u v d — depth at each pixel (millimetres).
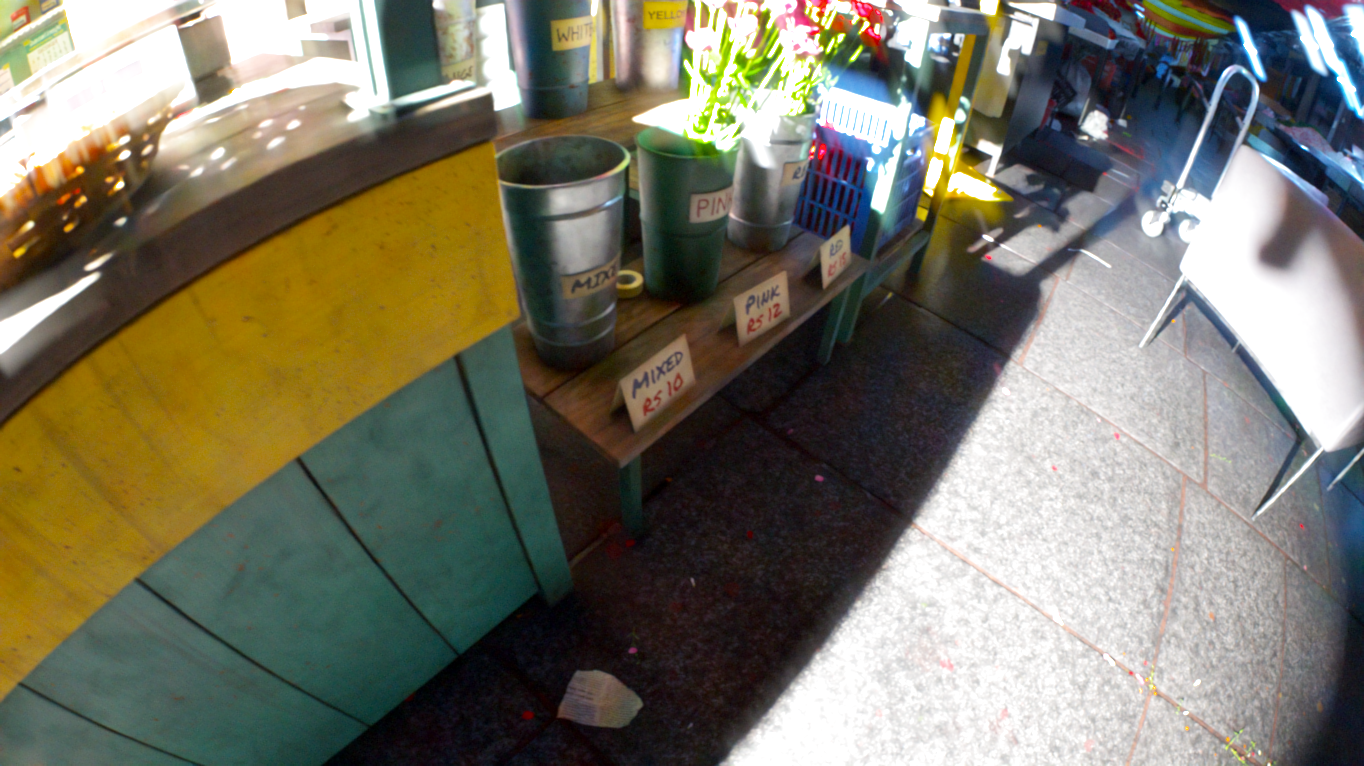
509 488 567
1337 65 2920
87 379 181
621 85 983
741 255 1013
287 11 932
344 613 461
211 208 205
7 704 162
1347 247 578
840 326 1232
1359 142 2934
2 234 126
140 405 215
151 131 214
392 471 432
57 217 161
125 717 272
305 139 254
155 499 242
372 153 263
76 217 178
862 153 1020
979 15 816
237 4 749
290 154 239
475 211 342
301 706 464
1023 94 1913
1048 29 1785
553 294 674
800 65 743
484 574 623
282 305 267
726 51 612
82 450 189
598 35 1580
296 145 248
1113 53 5978
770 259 1010
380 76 264
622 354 814
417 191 300
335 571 429
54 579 186
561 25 734
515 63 803
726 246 1033
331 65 415
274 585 376
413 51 266
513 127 838
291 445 316
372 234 292
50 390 163
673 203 759
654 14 850
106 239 190
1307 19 2809
